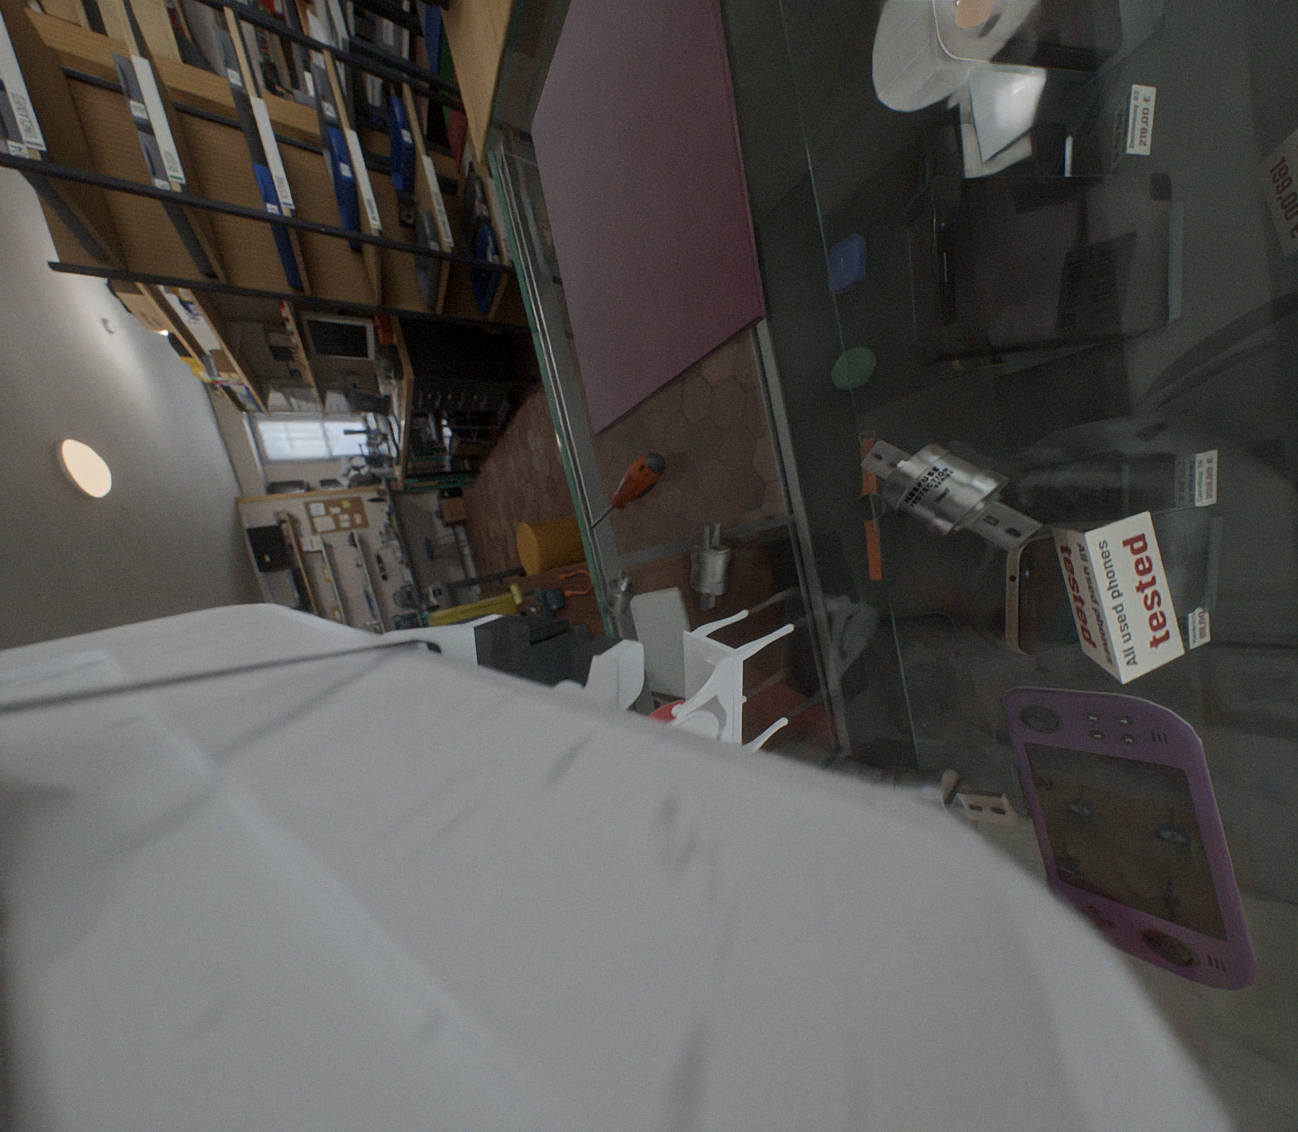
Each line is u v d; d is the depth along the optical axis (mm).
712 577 264
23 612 1457
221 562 3431
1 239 1903
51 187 935
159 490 2719
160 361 3376
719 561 259
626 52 239
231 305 2128
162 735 58
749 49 413
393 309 1549
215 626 102
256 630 98
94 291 2625
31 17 1114
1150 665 121
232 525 3970
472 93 423
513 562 3896
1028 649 214
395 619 4639
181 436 3359
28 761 53
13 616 1415
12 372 1733
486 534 4529
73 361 2185
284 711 59
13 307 1852
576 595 1020
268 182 1128
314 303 1413
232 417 4548
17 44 913
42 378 1907
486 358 2287
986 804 167
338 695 64
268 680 70
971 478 142
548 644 526
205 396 4296
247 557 4158
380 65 2816
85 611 1753
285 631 96
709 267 228
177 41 1327
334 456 5323
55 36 1136
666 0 210
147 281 1185
